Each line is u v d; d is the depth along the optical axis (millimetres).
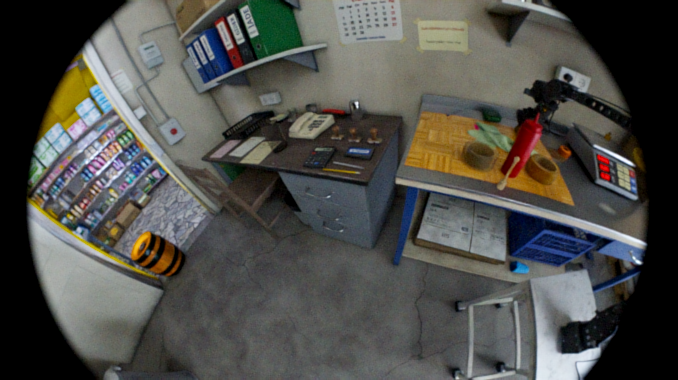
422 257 930
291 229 1466
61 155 943
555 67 308
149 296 1061
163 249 1196
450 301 891
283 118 1146
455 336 747
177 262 1322
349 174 656
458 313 831
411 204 587
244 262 1327
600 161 262
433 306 899
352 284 1093
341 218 955
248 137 1108
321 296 1072
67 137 938
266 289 1154
